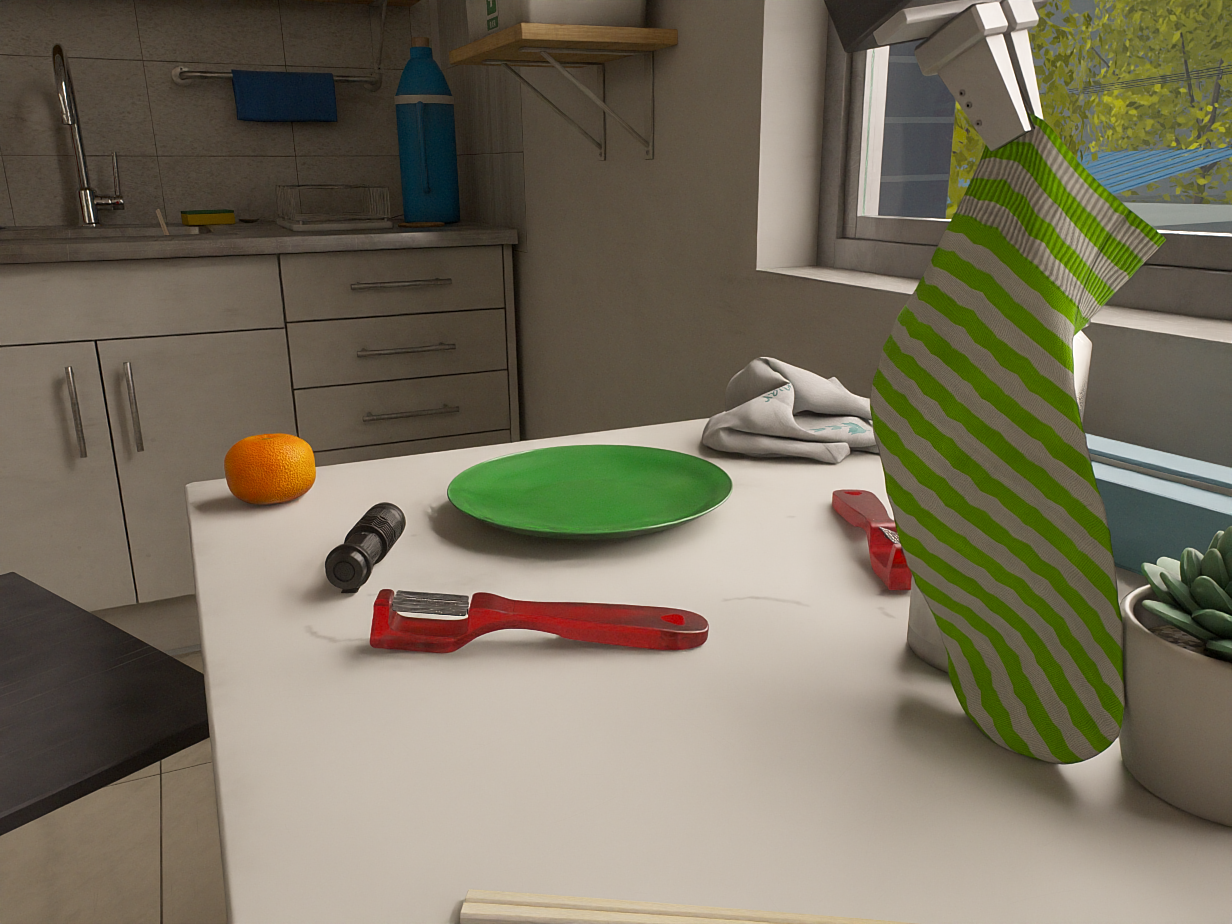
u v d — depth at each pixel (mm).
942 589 435
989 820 372
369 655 503
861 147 1227
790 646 506
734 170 1309
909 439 423
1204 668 352
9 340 1798
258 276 1934
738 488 752
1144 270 885
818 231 1309
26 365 1818
